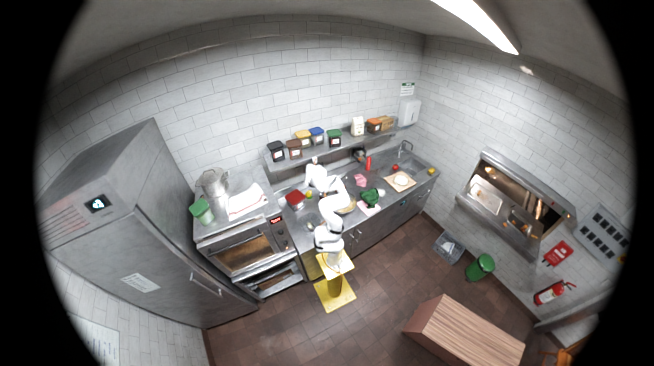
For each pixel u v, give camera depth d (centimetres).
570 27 17.7
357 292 179.0
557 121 79.5
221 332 130.2
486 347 67.9
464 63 136.9
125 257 47.3
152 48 58.9
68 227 24.7
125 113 65.2
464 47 129.2
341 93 149.9
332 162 191.1
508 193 292.8
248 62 97.7
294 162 132.2
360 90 158.5
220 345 118.9
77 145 47.5
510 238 119.8
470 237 190.9
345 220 154.7
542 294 94.5
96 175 32.4
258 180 126.5
